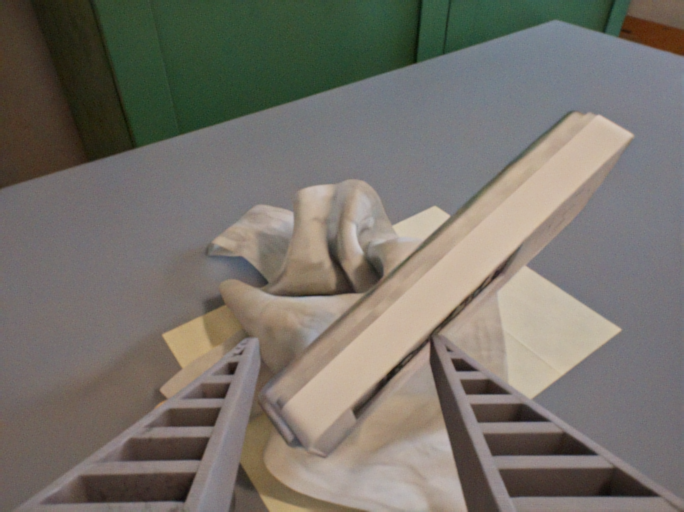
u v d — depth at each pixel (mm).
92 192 580
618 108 723
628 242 507
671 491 327
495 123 695
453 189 579
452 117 709
